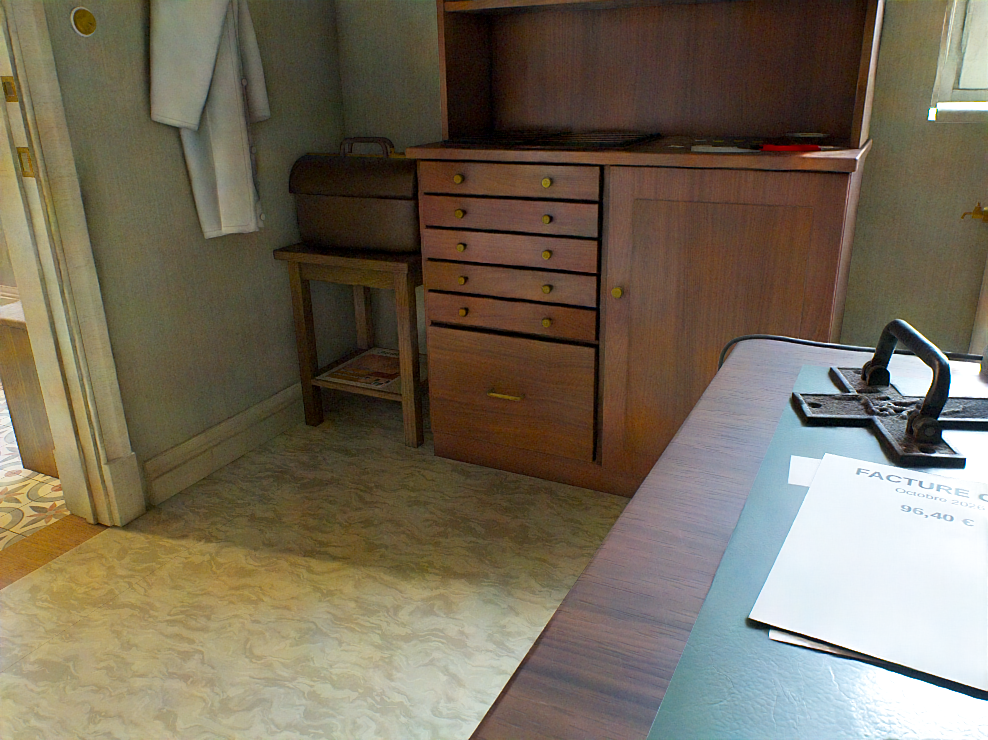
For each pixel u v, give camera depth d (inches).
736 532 19.06
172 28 72.51
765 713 13.75
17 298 143.92
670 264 69.81
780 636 15.53
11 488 86.04
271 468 88.92
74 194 68.93
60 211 68.54
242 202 79.31
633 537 19.03
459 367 83.80
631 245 71.03
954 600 16.39
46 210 67.85
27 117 65.16
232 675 58.43
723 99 78.63
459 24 81.24
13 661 60.41
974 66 76.33
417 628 62.84
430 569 70.22
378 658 59.74
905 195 75.49
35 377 83.47
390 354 103.98
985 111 69.48
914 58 71.71
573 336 76.55
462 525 76.86
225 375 89.02
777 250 65.37
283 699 56.06
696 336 70.83
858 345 81.72
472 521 77.49
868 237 78.09
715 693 14.22
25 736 53.47
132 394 78.28
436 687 56.79
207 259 84.36
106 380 74.56
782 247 65.12
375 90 97.75
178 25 72.60
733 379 28.33
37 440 87.15
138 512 79.59
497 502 80.76
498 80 88.55
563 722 13.71
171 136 78.11
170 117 74.22
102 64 70.54
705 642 15.47
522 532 75.44
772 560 17.96
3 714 55.38
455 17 80.38
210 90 76.30
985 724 13.41
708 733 13.37
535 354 79.10
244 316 90.36
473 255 78.70
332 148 99.87
